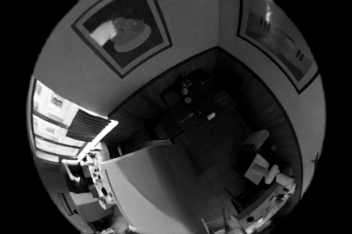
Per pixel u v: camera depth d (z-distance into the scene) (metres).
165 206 0.380
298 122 0.360
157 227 0.311
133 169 0.502
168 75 1.177
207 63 1.352
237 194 1.124
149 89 1.201
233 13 0.413
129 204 0.415
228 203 1.094
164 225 0.315
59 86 0.323
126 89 0.975
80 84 0.525
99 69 0.580
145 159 0.507
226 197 1.170
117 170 0.524
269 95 0.749
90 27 0.224
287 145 0.593
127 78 0.867
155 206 0.389
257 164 0.813
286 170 0.496
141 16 0.399
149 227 0.314
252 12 0.222
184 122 1.104
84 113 0.738
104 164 0.566
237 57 0.911
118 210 1.386
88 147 1.340
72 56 0.284
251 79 0.925
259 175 0.771
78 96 0.583
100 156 1.214
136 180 0.473
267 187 0.673
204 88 1.190
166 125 1.451
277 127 0.774
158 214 0.361
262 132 0.985
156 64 0.932
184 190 0.573
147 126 1.197
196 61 1.202
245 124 1.565
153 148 0.539
